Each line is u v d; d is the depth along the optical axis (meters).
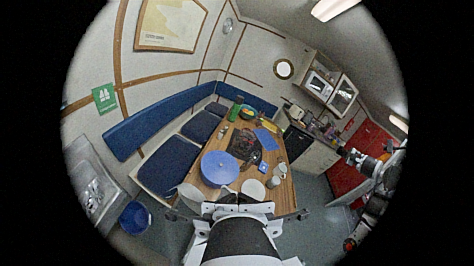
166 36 0.378
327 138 1.426
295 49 1.134
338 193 1.171
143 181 0.444
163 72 0.545
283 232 0.693
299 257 0.362
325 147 1.235
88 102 0.131
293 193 0.512
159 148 0.710
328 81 0.972
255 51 1.317
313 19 0.462
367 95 0.746
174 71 0.650
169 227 0.486
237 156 0.657
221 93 1.750
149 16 0.203
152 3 0.161
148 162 0.567
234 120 0.959
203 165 0.427
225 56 1.453
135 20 0.164
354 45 0.351
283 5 0.492
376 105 0.644
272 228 0.057
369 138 0.931
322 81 0.959
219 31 0.877
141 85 0.414
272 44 1.195
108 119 0.258
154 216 0.499
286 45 1.143
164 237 0.385
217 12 0.611
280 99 1.616
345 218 0.745
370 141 0.889
